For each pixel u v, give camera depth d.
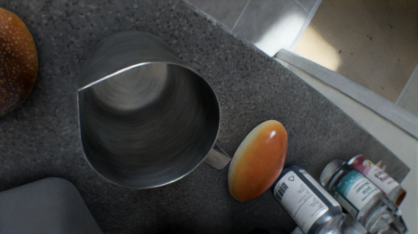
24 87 0.187
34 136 0.232
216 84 0.285
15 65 0.172
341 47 1.604
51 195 0.218
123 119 0.250
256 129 0.328
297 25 1.390
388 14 1.647
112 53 0.166
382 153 0.553
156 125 0.242
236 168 0.330
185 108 0.224
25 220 0.191
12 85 0.179
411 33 1.878
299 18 1.372
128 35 0.190
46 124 0.232
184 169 0.188
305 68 1.238
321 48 1.538
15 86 0.180
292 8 1.325
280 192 0.381
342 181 0.419
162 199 0.337
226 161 0.211
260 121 0.336
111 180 0.164
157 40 0.195
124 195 0.310
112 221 0.323
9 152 0.228
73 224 0.201
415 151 0.745
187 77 0.216
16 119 0.218
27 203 0.209
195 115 0.206
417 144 0.745
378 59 1.832
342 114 0.404
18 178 0.245
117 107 0.252
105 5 0.205
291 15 1.344
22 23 0.173
